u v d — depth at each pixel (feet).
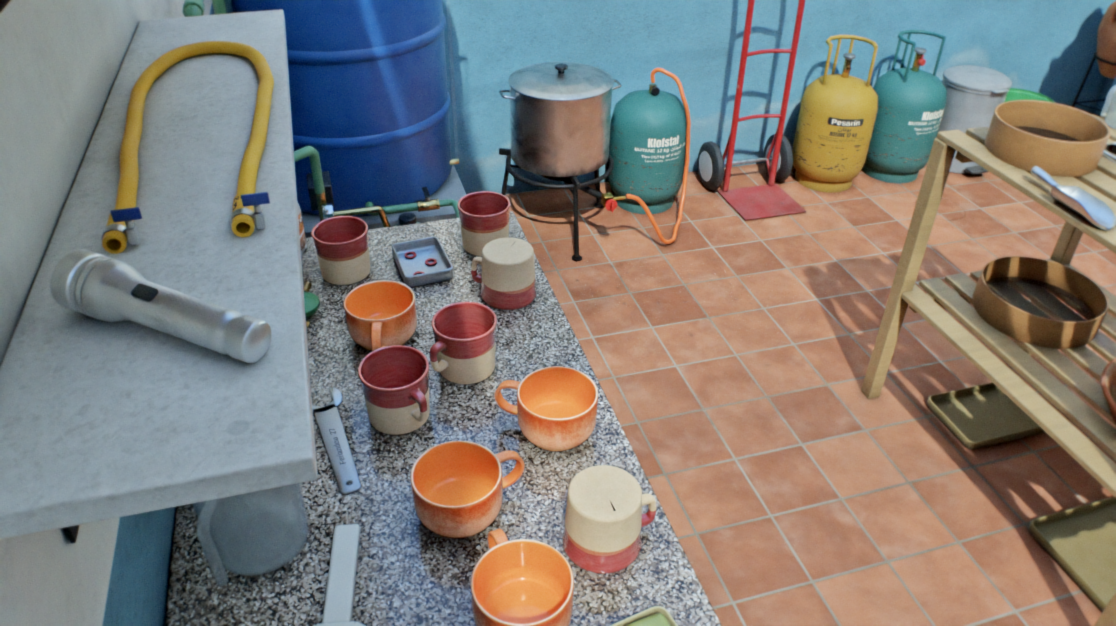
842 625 5.900
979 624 5.909
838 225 10.606
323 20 7.110
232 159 2.657
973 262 9.927
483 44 9.937
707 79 11.051
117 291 1.855
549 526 3.113
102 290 1.850
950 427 7.515
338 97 7.511
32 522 1.497
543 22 9.992
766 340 8.619
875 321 8.918
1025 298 7.044
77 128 2.668
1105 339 6.672
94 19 3.073
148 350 1.857
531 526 3.112
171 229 2.293
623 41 10.417
